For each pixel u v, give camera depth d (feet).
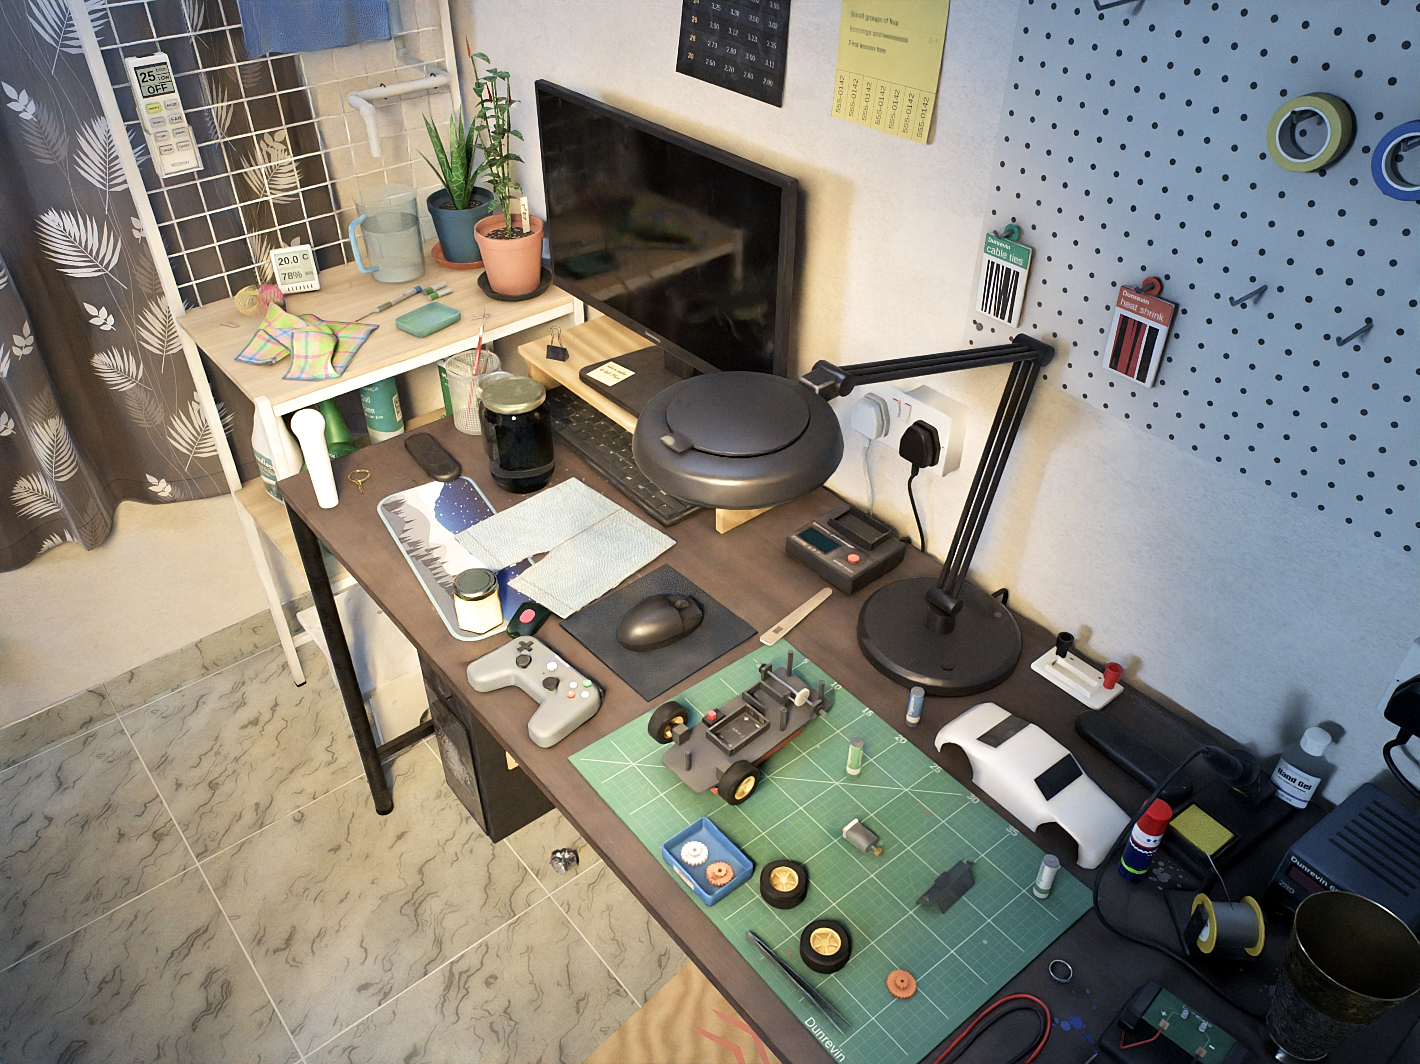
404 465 5.152
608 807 3.599
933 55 3.684
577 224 5.060
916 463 4.306
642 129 4.400
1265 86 2.854
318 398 5.159
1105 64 3.169
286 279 5.769
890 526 4.888
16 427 5.758
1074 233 3.474
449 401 6.821
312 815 6.535
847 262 4.427
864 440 4.530
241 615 7.453
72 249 5.433
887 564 4.477
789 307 4.215
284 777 6.760
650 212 4.586
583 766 3.722
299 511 4.887
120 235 5.481
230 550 7.150
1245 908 3.092
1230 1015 3.038
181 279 5.805
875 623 4.183
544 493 4.937
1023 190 3.557
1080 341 3.620
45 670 6.730
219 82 5.635
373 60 6.188
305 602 7.716
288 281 5.776
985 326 3.909
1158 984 3.110
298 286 5.804
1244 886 3.360
